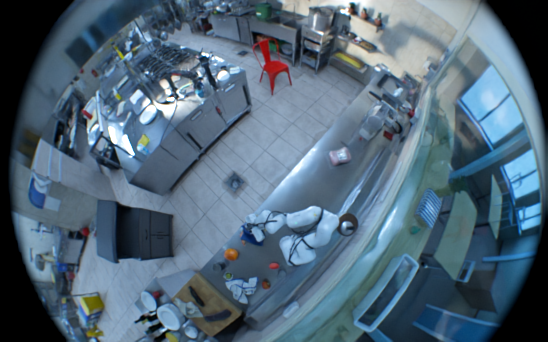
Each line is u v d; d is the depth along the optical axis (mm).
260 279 1164
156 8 3270
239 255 1226
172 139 1688
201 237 2089
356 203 1217
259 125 2598
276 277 1168
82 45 255
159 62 2183
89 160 2052
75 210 1274
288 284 1046
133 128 1656
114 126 1709
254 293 1124
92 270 1698
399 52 1794
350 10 1628
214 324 973
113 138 1637
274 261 1210
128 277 1796
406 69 1942
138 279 1810
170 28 768
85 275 1601
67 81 301
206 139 2218
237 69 1850
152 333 1448
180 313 989
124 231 1369
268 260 1213
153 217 1688
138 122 1681
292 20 2393
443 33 911
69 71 275
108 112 1812
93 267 1730
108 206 1066
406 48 1636
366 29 1869
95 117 1050
